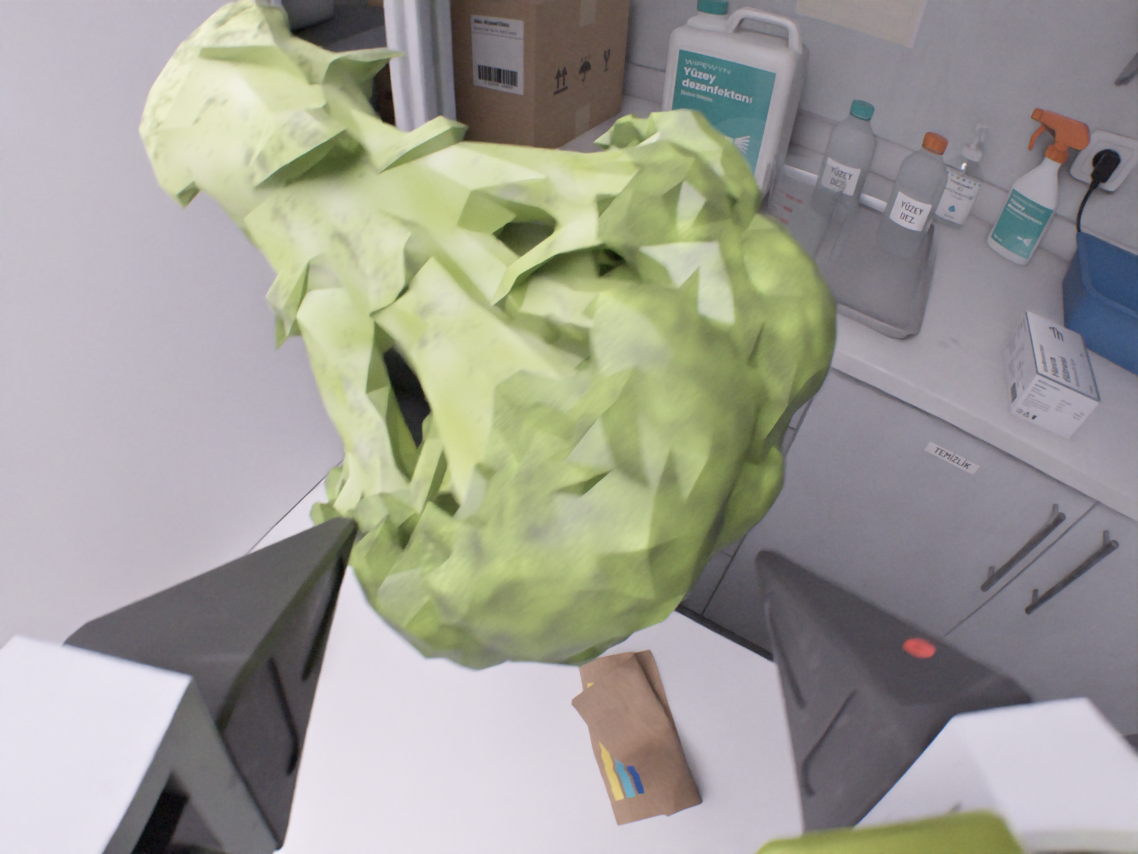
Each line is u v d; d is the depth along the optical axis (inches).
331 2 21.98
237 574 3.34
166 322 13.88
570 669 18.18
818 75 38.14
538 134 36.36
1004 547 28.05
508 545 3.28
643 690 17.08
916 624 35.92
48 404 11.55
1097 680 29.09
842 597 3.93
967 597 31.80
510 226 5.66
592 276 5.01
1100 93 28.11
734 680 17.97
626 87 46.58
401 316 4.68
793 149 41.48
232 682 2.38
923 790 2.25
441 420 4.44
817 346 4.04
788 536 37.82
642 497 3.08
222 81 4.30
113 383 13.08
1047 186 29.30
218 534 18.63
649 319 3.29
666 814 13.99
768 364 3.89
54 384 11.53
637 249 3.99
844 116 39.09
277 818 2.73
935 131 35.77
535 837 14.77
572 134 39.77
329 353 5.05
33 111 8.82
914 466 28.74
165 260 13.08
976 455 26.04
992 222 36.61
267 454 19.36
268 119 4.28
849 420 29.48
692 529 3.22
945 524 29.69
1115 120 28.45
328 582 3.89
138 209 11.78
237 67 4.31
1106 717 30.43
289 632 3.06
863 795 2.68
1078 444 23.07
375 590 3.78
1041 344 23.39
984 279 31.61
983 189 35.60
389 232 4.69
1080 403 21.76
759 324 3.75
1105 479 21.71
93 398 12.68
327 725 16.55
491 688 17.69
